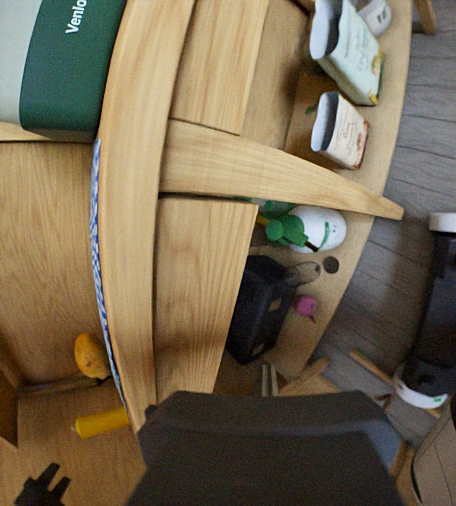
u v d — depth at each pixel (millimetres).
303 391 803
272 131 708
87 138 209
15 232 372
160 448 56
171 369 191
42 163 361
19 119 98
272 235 460
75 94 112
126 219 97
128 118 77
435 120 454
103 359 393
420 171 534
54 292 485
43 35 76
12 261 386
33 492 150
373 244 703
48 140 336
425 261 552
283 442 58
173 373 196
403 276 616
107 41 104
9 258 379
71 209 445
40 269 441
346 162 473
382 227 670
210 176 135
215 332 207
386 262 666
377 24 329
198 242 149
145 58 68
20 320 438
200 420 70
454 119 403
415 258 580
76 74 105
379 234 681
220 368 872
